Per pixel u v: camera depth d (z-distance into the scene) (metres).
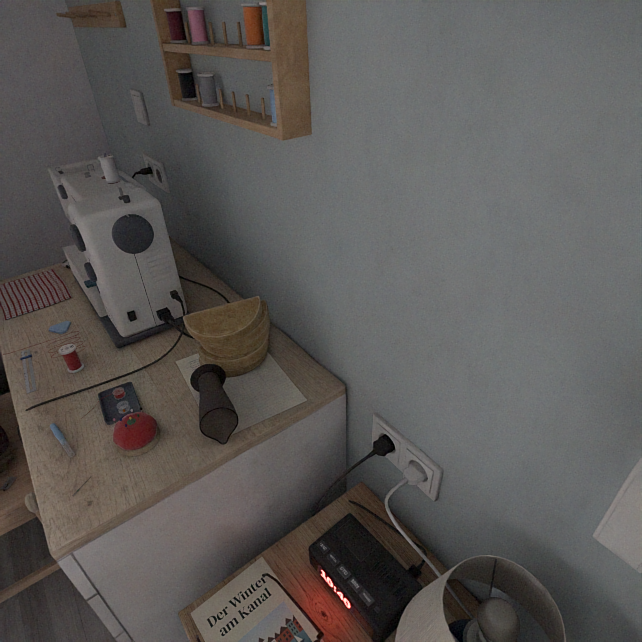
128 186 0.891
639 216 0.338
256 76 0.682
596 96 0.331
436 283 0.537
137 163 1.395
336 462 0.916
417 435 0.694
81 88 1.491
